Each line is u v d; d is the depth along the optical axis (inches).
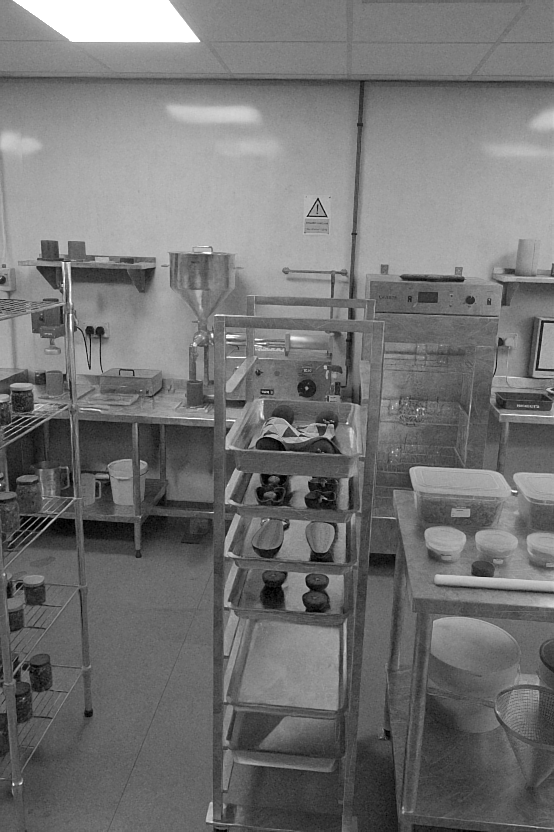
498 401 135.92
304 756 71.97
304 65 128.98
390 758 91.59
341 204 146.78
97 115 147.02
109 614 123.80
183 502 167.32
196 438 163.06
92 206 151.90
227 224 150.08
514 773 75.42
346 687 74.43
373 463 62.97
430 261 147.94
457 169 142.86
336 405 83.07
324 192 146.50
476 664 79.81
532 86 137.63
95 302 157.21
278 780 87.39
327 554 71.77
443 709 82.00
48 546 149.39
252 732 78.79
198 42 114.11
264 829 73.80
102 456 166.52
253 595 74.09
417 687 66.24
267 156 145.80
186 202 149.75
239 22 103.52
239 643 82.11
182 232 151.43
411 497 86.48
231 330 155.82
